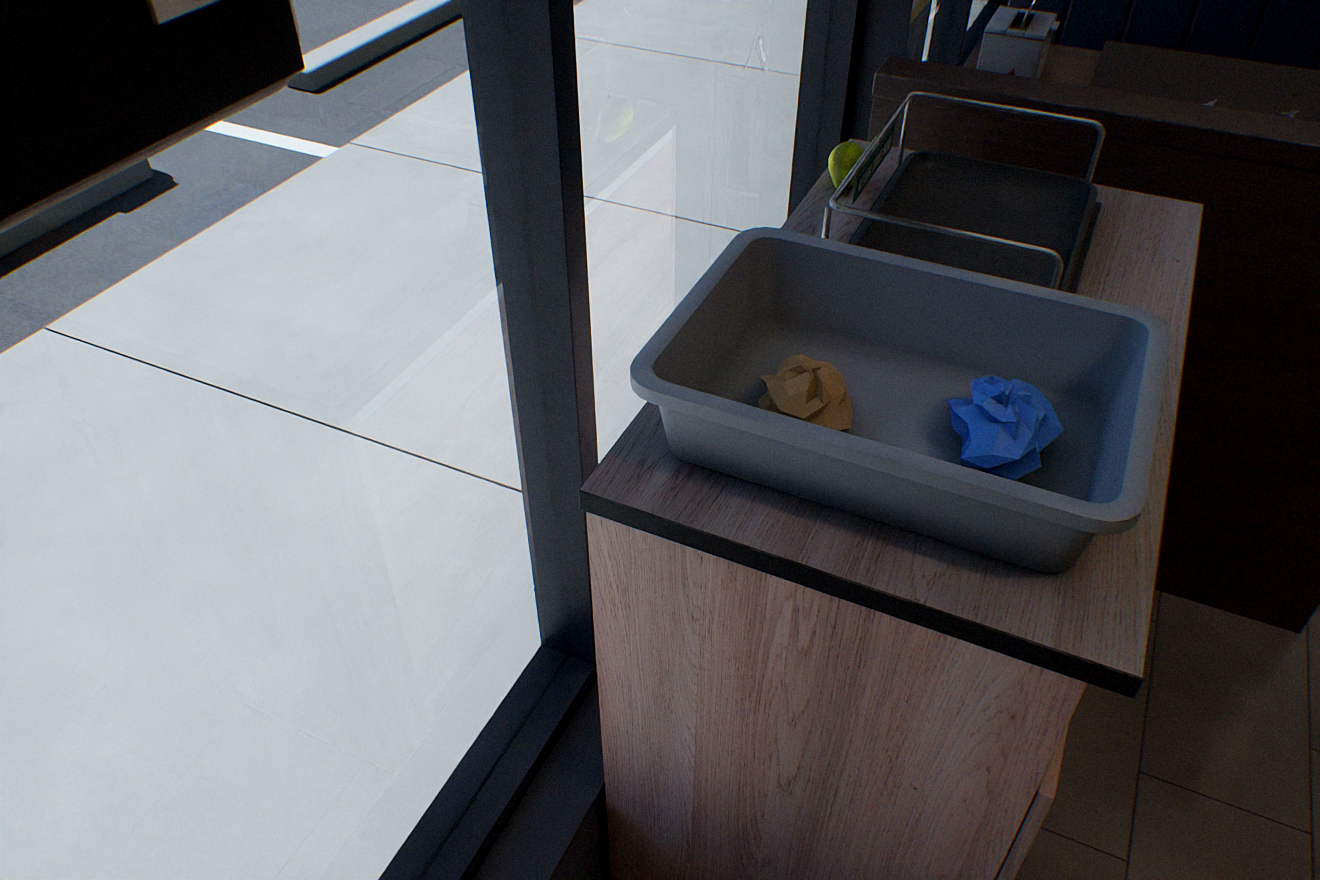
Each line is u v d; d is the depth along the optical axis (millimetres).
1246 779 1949
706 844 1529
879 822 1287
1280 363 1876
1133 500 925
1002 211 1553
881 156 1546
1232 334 1882
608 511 1120
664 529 1096
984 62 2587
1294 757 1985
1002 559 1032
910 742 1159
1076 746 2004
